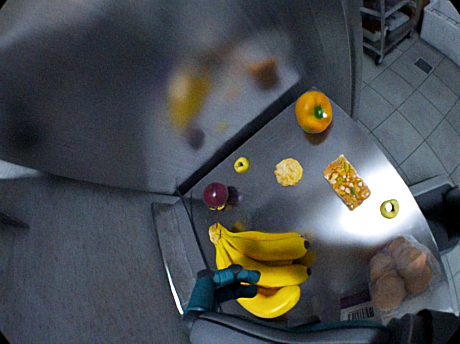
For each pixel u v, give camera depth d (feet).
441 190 1.071
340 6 0.508
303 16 0.571
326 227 0.760
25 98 0.332
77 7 0.228
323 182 0.829
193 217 1.421
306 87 1.054
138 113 0.771
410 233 0.445
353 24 0.621
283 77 0.919
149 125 0.867
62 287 0.493
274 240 0.776
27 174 0.622
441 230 0.941
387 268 0.383
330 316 0.568
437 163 1.493
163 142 1.022
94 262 0.782
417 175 1.811
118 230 1.094
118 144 0.868
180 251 1.341
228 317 0.168
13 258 0.307
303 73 0.931
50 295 0.395
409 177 1.934
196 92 0.818
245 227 1.079
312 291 0.692
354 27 0.641
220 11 0.489
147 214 1.426
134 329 0.651
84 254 0.757
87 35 0.343
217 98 0.903
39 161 0.609
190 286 1.157
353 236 0.652
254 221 1.048
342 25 0.630
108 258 0.886
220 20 0.527
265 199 1.038
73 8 0.221
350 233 0.667
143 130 0.876
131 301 0.794
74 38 0.319
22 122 0.389
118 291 0.778
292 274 0.633
